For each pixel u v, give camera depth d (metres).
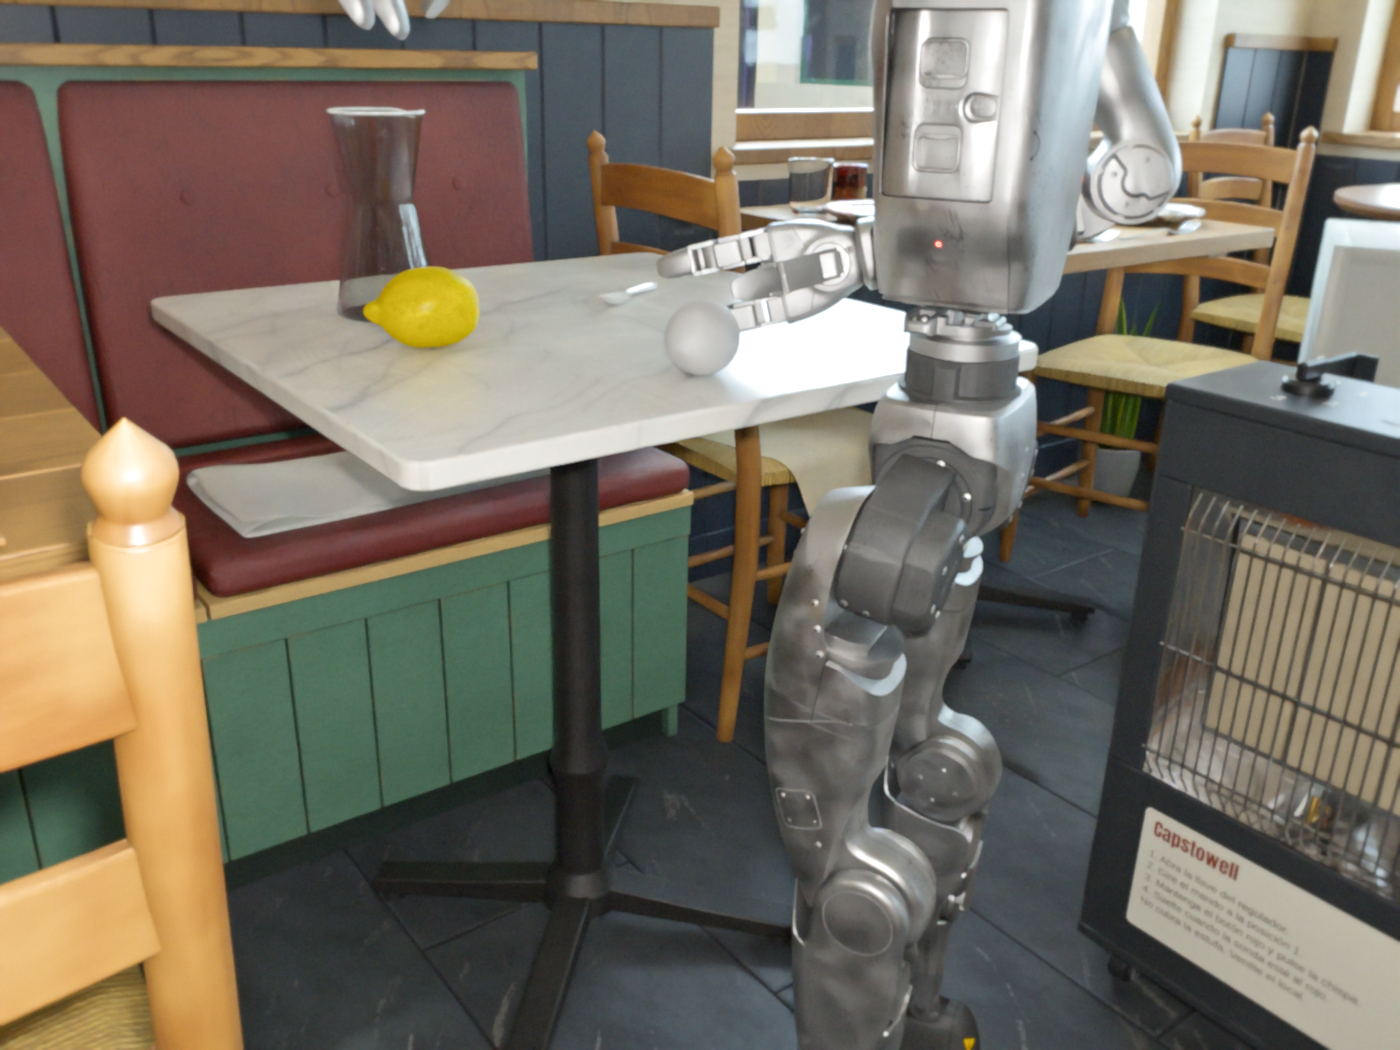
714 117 2.169
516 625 1.631
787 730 0.942
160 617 0.396
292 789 1.501
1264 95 3.168
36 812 1.318
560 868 1.457
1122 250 1.805
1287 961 1.191
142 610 0.392
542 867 1.495
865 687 0.900
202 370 1.673
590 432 0.876
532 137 1.955
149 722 0.411
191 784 0.432
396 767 1.584
